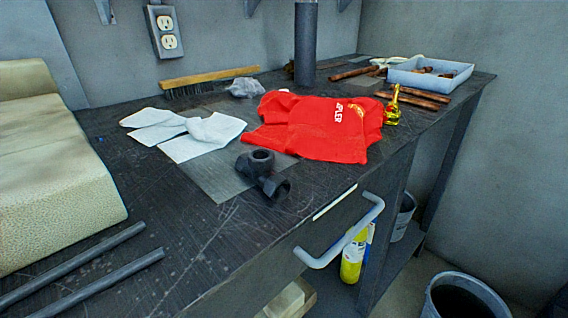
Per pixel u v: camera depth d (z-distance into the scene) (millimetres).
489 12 825
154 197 309
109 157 386
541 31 759
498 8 807
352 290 950
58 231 233
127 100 617
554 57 759
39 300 203
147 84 635
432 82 662
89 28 523
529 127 856
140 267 222
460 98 629
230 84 723
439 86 655
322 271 1016
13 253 216
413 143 527
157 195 312
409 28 1009
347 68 901
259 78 780
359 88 638
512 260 1044
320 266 307
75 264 223
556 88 779
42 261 233
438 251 1276
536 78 802
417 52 1020
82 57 532
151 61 623
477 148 989
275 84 725
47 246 232
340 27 1066
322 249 389
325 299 921
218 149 407
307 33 649
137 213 286
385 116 486
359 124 450
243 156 334
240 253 241
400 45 1056
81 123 491
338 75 762
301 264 357
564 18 718
